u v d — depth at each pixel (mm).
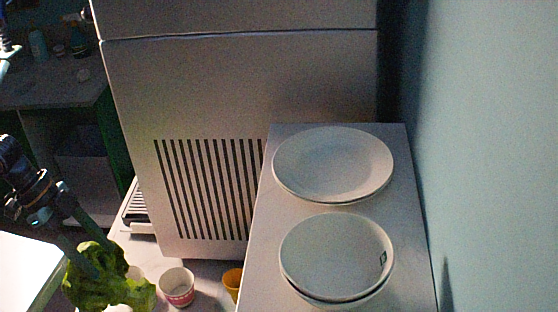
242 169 915
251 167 911
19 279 1078
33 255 1142
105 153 2476
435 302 501
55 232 705
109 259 826
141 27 759
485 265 338
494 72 320
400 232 587
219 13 735
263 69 787
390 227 595
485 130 346
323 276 515
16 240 1187
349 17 719
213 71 797
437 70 516
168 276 1040
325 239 533
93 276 748
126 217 1202
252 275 552
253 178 925
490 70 329
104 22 757
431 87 553
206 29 753
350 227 527
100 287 789
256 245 589
